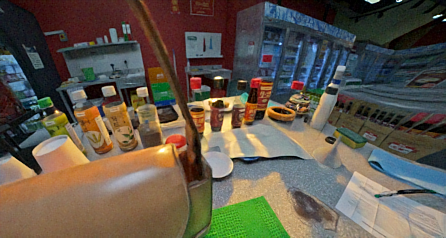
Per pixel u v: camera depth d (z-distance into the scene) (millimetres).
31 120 1731
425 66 4448
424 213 190
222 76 2630
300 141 412
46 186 80
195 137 124
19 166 177
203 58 2779
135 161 108
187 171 205
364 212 195
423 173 254
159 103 2239
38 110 349
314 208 219
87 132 328
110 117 320
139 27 2086
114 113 318
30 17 1360
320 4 2791
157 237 101
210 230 202
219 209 233
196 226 142
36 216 66
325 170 298
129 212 87
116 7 1807
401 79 4988
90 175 92
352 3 3321
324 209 215
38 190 77
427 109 841
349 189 242
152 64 2481
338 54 3001
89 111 311
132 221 88
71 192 80
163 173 105
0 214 64
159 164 109
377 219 182
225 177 302
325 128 480
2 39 1073
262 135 432
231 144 376
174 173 108
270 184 278
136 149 402
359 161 310
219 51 2790
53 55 1774
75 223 73
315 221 199
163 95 2195
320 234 179
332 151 307
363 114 1011
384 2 2872
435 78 1499
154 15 2070
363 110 999
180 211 109
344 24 3738
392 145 857
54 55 1781
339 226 184
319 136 433
